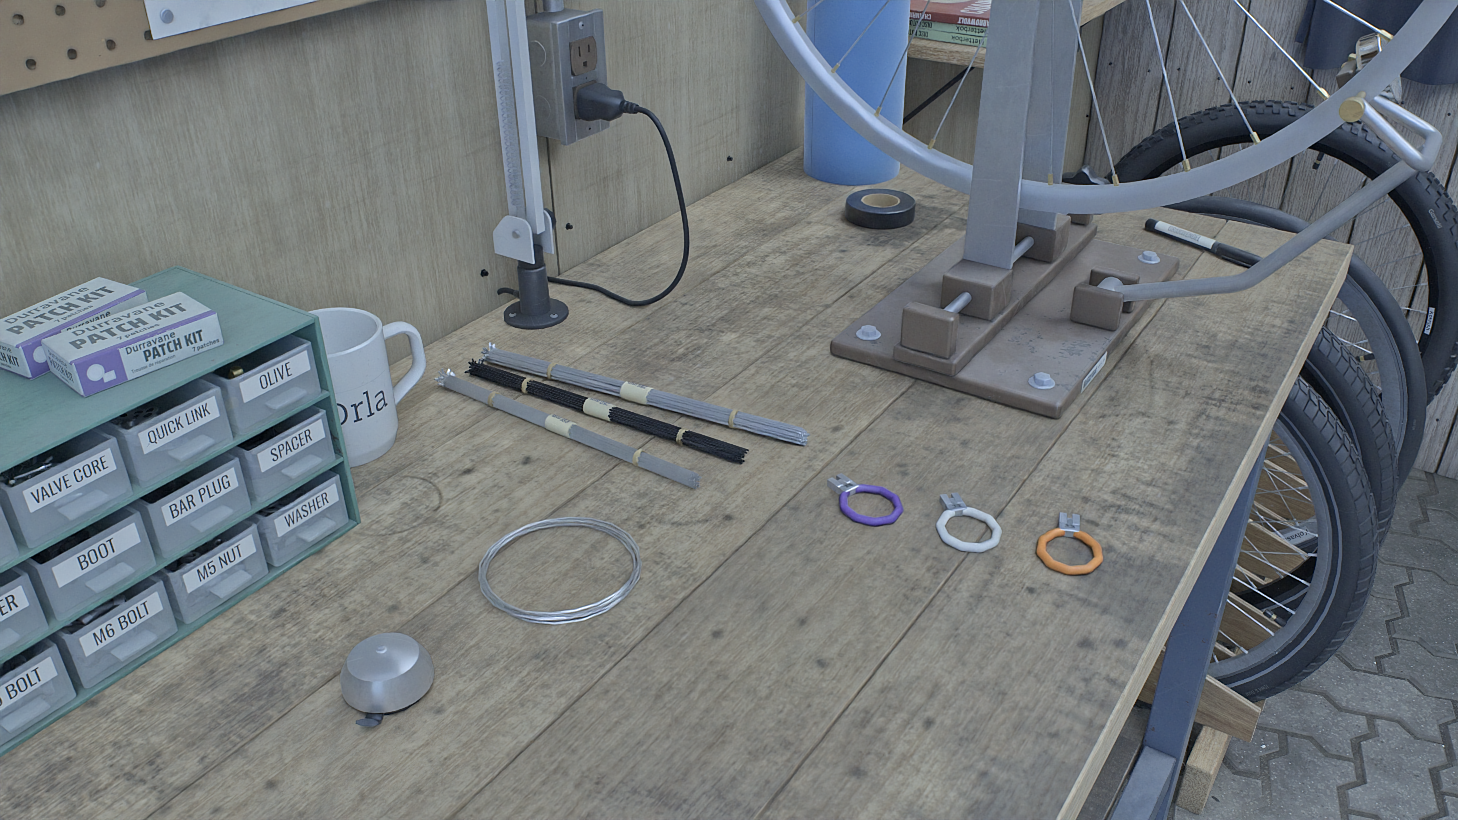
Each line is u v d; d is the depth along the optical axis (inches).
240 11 30.33
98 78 28.73
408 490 33.19
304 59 33.57
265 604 28.97
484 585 29.07
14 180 27.71
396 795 23.79
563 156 44.28
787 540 31.01
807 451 34.70
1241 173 35.67
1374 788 67.90
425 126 38.13
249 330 28.02
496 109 40.61
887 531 31.29
